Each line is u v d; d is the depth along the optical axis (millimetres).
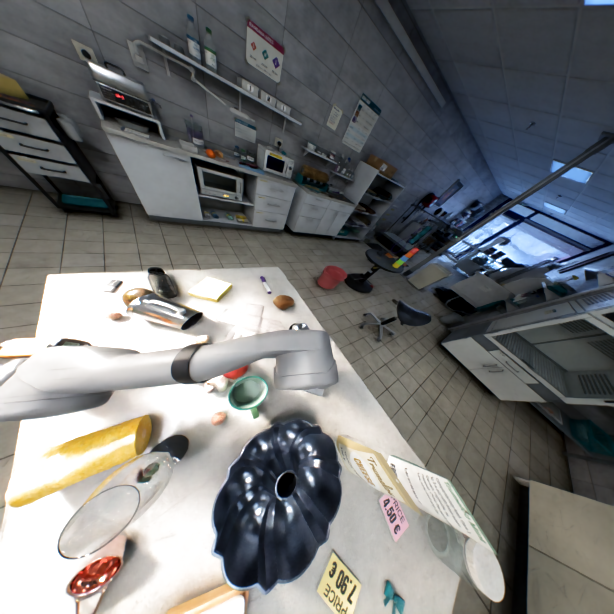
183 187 1597
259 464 371
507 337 1867
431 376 1773
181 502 309
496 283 2599
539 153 2334
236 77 1366
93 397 142
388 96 1883
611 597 752
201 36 1156
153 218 1787
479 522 1056
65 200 1444
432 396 1596
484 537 309
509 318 1922
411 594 335
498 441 1529
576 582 818
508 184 4248
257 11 1154
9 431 672
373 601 314
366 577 329
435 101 2123
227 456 368
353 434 490
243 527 308
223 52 1243
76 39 1014
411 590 339
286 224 2775
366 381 1438
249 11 1143
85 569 234
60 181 1502
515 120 1970
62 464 251
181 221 1931
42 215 1356
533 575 884
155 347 453
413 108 2096
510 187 4390
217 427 393
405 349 1910
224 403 428
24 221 1268
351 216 3354
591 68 1130
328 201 2405
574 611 756
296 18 1234
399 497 325
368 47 1498
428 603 336
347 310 1994
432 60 1750
